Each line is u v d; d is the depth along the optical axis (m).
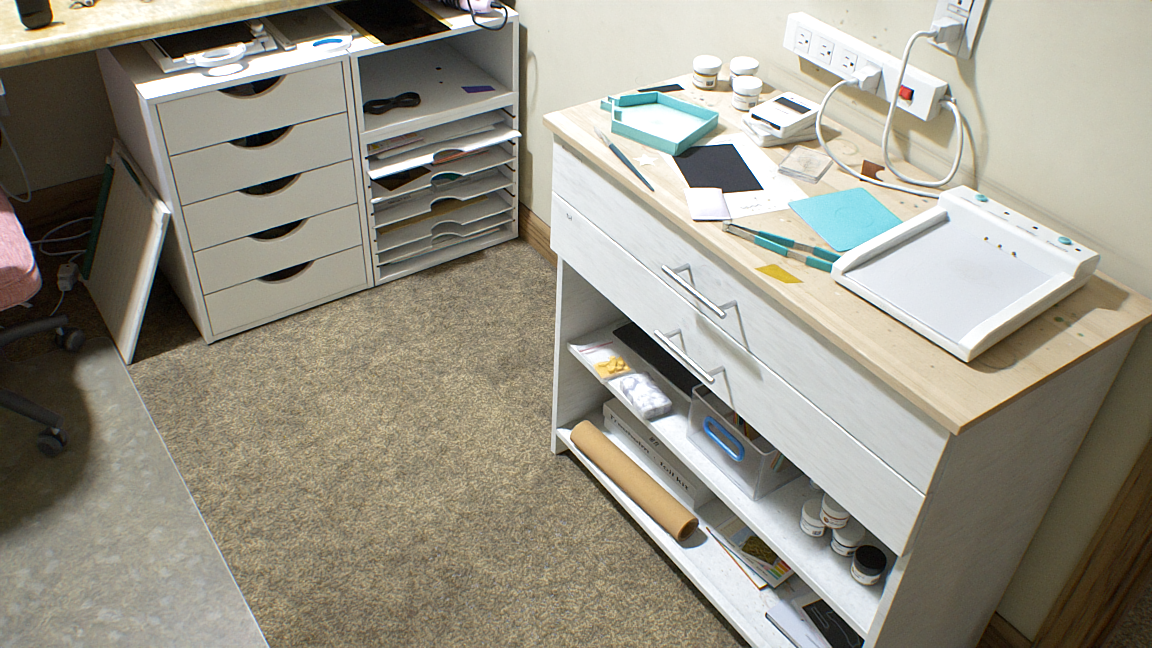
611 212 1.497
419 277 2.459
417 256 2.492
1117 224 1.256
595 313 1.843
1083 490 1.435
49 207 2.553
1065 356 1.145
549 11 2.161
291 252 2.223
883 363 1.123
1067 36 1.227
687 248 1.367
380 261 2.398
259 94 1.985
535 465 1.995
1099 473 1.403
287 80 1.993
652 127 1.518
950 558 1.332
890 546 1.227
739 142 1.502
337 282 2.344
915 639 1.455
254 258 2.176
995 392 1.093
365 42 2.075
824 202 1.377
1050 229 1.261
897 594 1.284
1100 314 1.209
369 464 1.979
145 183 2.104
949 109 1.399
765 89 1.644
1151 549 1.410
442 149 2.316
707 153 1.472
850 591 1.435
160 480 1.926
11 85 2.356
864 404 1.179
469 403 2.124
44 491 1.893
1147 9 1.138
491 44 2.343
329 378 2.166
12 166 2.457
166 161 1.939
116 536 1.820
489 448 2.026
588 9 2.039
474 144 2.335
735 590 1.692
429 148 2.313
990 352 1.145
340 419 2.072
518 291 2.431
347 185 2.212
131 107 2.003
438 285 2.437
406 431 2.053
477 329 2.314
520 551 1.830
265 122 2.015
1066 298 1.232
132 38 1.833
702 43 1.786
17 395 1.907
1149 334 1.270
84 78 2.442
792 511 1.546
